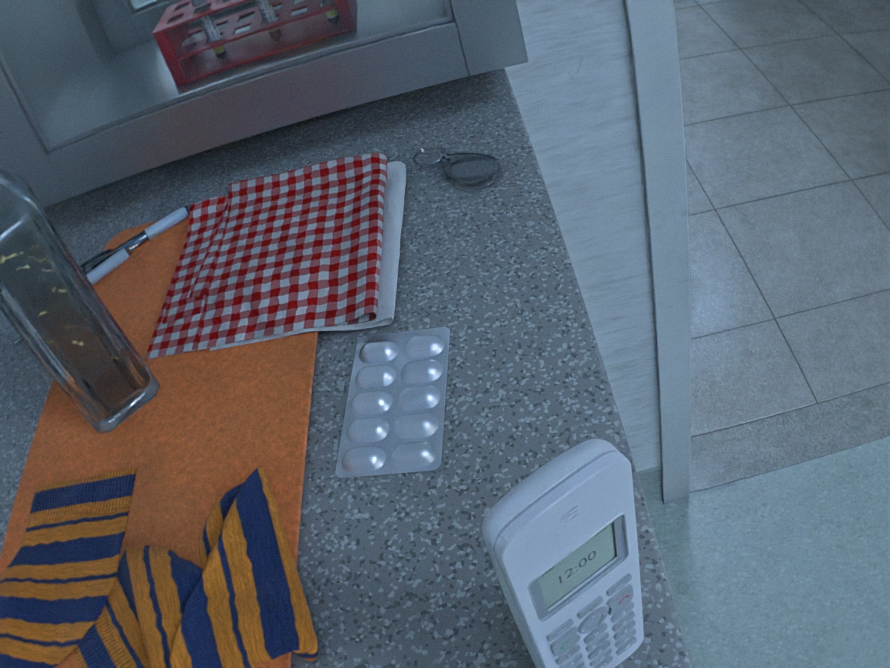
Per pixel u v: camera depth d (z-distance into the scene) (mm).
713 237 1815
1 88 554
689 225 1861
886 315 1537
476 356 467
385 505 408
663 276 975
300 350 496
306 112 622
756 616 1183
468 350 472
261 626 350
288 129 716
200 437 463
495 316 486
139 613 361
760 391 1488
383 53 594
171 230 633
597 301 1008
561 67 768
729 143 2056
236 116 616
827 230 1749
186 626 353
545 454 409
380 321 503
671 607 335
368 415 453
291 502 415
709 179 1966
